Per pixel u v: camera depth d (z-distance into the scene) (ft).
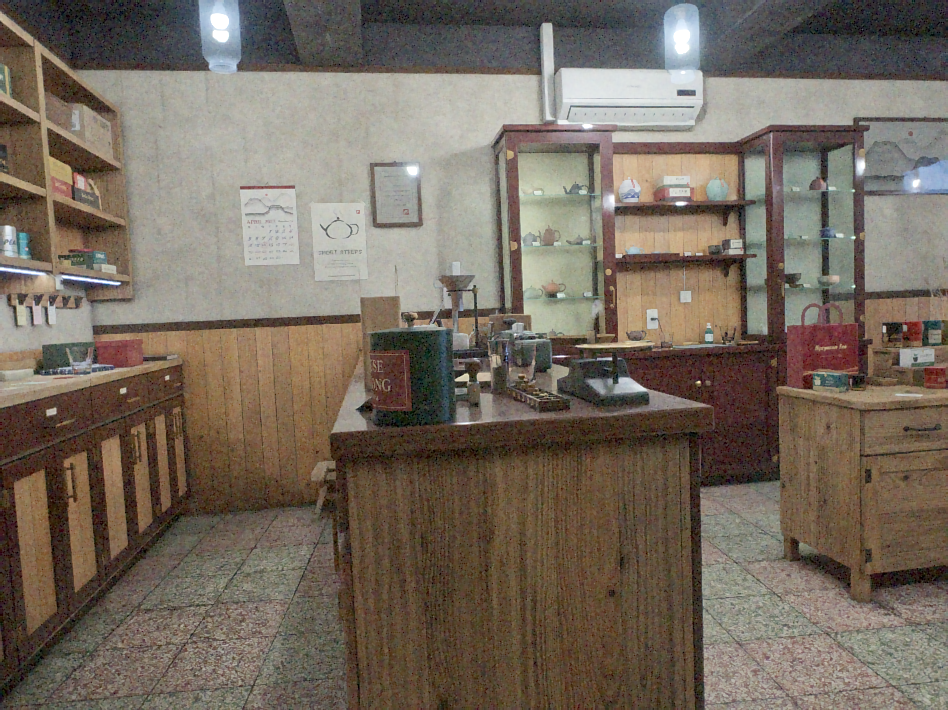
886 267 14.092
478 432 3.508
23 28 9.737
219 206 11.894
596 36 12.792
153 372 10.296
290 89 11.970
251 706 5.998
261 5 11.259
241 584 8.807
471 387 4.150
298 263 12.152
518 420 3.547
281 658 6.830
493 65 12.510
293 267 12.159
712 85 13.237
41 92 8.691
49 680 6.590
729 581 8.226
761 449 12.444
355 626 3.536
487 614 3.643
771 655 6.471
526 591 3.671
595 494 3.702
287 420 12.264
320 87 12.050
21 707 6.134
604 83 12.181
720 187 12.736
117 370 9.063
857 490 7.422
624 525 3.740
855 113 13.769
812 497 8.212
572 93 12.097
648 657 3.811
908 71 13.893
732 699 5.784
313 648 7.010
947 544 7.550
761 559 8.876
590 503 3.700
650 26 12.809
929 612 7.192
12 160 8.617
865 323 14.050
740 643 6.725
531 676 3.705
